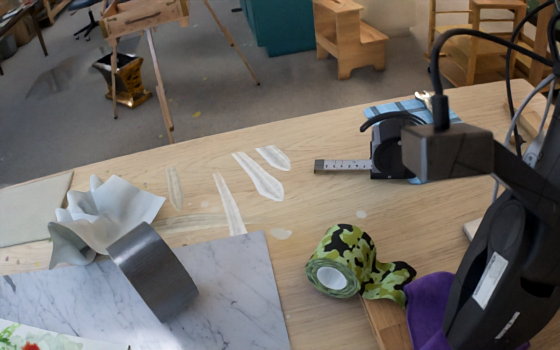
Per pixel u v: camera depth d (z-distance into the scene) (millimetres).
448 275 343
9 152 2446
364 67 2580
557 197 190
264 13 2624
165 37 3553
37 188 576
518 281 213
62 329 375
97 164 605
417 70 2483
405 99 630
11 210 537
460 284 265
